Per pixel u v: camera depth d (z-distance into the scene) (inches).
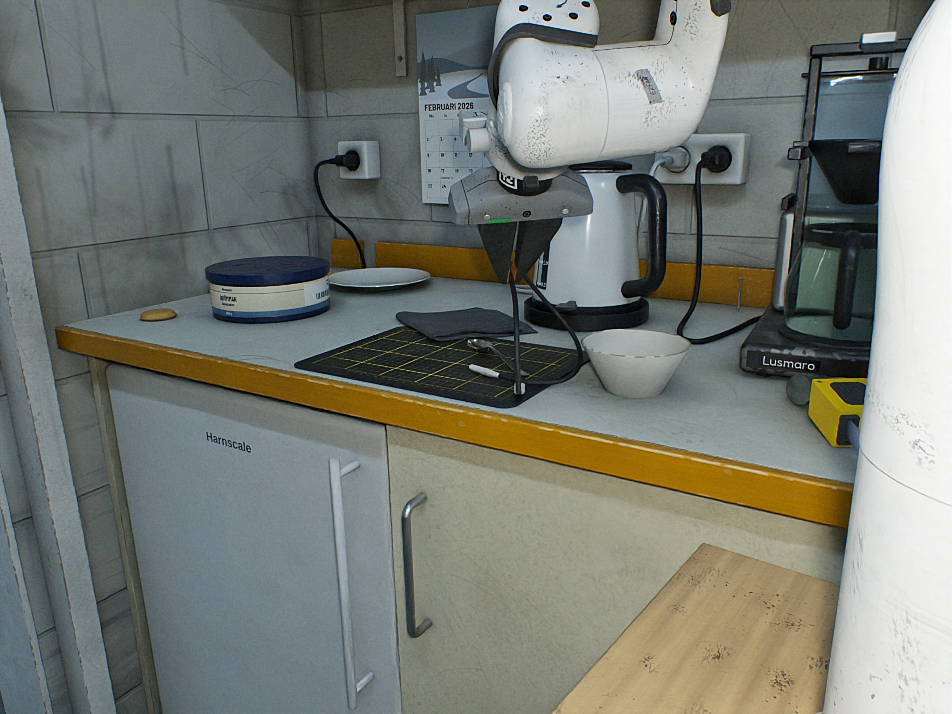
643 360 27.98
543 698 31.09
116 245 47.59
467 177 25.94
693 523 25.43
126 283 48.53
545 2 20.28
